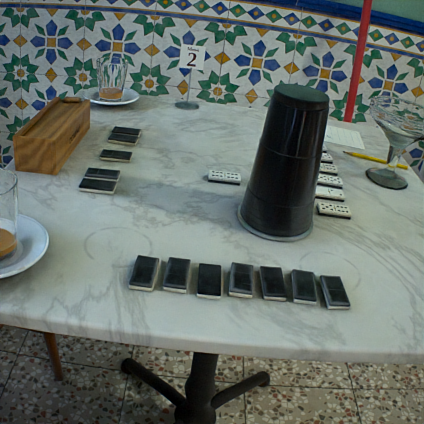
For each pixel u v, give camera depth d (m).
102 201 0.587
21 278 0.438
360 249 0.568
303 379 1.281
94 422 1.066
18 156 0.615
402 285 0.512
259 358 1.336
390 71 1.255
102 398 1.134
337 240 0.580
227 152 0.775
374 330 0.441
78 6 1.170
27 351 1.224
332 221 0.620
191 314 0.432
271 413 1.165
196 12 1.183
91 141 0.746
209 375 0.924
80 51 1.237
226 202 0.627
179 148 0.764
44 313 0.403
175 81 1.285
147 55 1.246
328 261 0.537
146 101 0.959
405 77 1.262
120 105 0.918
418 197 0.727
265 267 0.497
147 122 0.851
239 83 1.287
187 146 0.776
